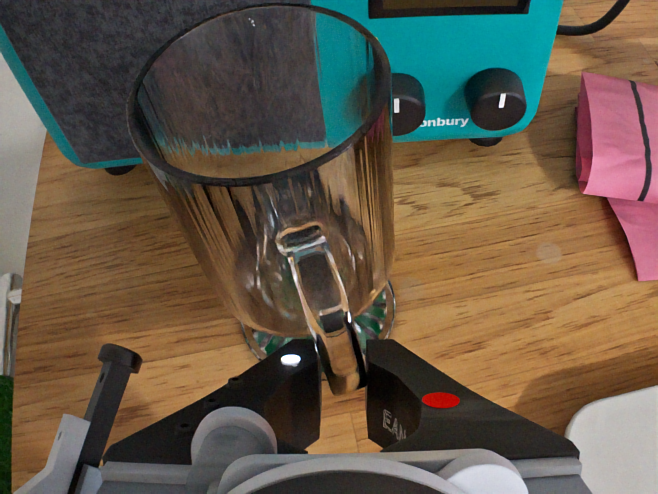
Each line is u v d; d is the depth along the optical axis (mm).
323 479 80
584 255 292
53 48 215
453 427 130
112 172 308
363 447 240
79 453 143
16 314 353
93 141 265
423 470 88
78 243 286
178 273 279
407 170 317
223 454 93
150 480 104
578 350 265
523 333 269
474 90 260
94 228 291
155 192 304
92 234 289
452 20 236
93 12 205
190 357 257
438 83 266
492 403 143
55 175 309
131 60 228
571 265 289
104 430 150
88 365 252
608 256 292
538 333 269
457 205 306
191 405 133
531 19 240
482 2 229
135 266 280
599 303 278
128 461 106
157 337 261
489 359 262
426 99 274
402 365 167
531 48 254
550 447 121
